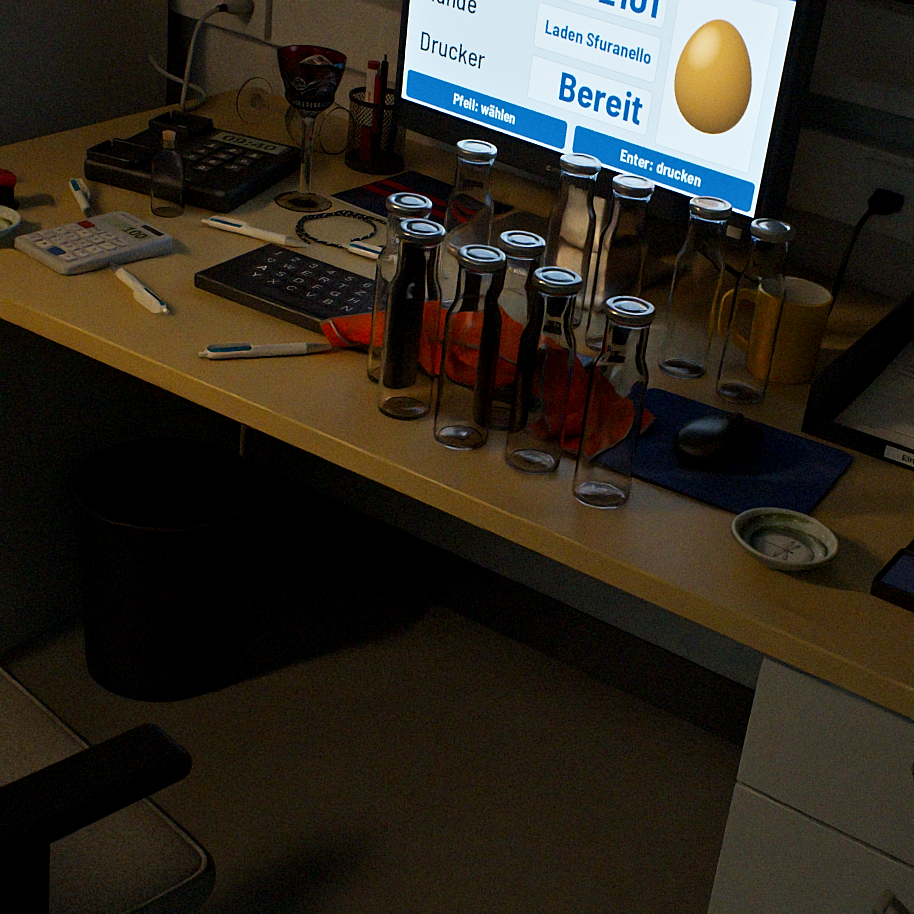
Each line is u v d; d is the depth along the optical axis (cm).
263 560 273.6
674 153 190.7
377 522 270.0
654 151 192.1
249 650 251.3
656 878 218.7
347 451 158.0
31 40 227.3
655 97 189.9
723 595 142.3
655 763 239.7
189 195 205.9
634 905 213.8
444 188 223.9
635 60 189.9
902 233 199.7
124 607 229.5
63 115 236.7
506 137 203.6
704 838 226.9
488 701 247.5
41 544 242.0
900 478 166.0
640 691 252.4
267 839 215.9
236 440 274.3
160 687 236.3
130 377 246.2
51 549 244.2
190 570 227.4
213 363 169.1
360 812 222.6
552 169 201.2
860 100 196.7
